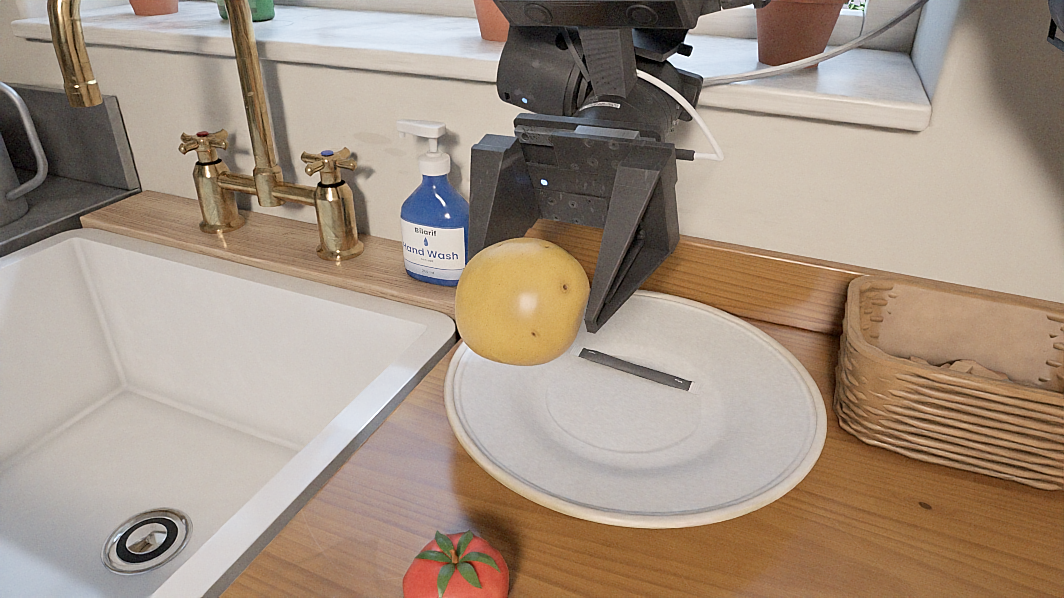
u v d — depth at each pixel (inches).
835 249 24.21
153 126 35.10
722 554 16.38
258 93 28.20
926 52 24.09
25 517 28.76
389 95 28.55
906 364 17.65
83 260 33.23
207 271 29.82
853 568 16.02
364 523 17.08
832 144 22.62
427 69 26.17
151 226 32.81
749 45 28.80
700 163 24.71
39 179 32.10
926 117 20.30
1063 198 20.63
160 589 15.68
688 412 20.16
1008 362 21.14
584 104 17.67
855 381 19.12
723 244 25.33
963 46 19.88
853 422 19.75
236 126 32.80
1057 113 19.68
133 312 33.56
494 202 16.52
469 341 14.82
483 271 14.41
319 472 19.18
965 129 20.85
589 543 16.64
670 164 15.08
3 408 30.93
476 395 19.72
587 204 17.57
